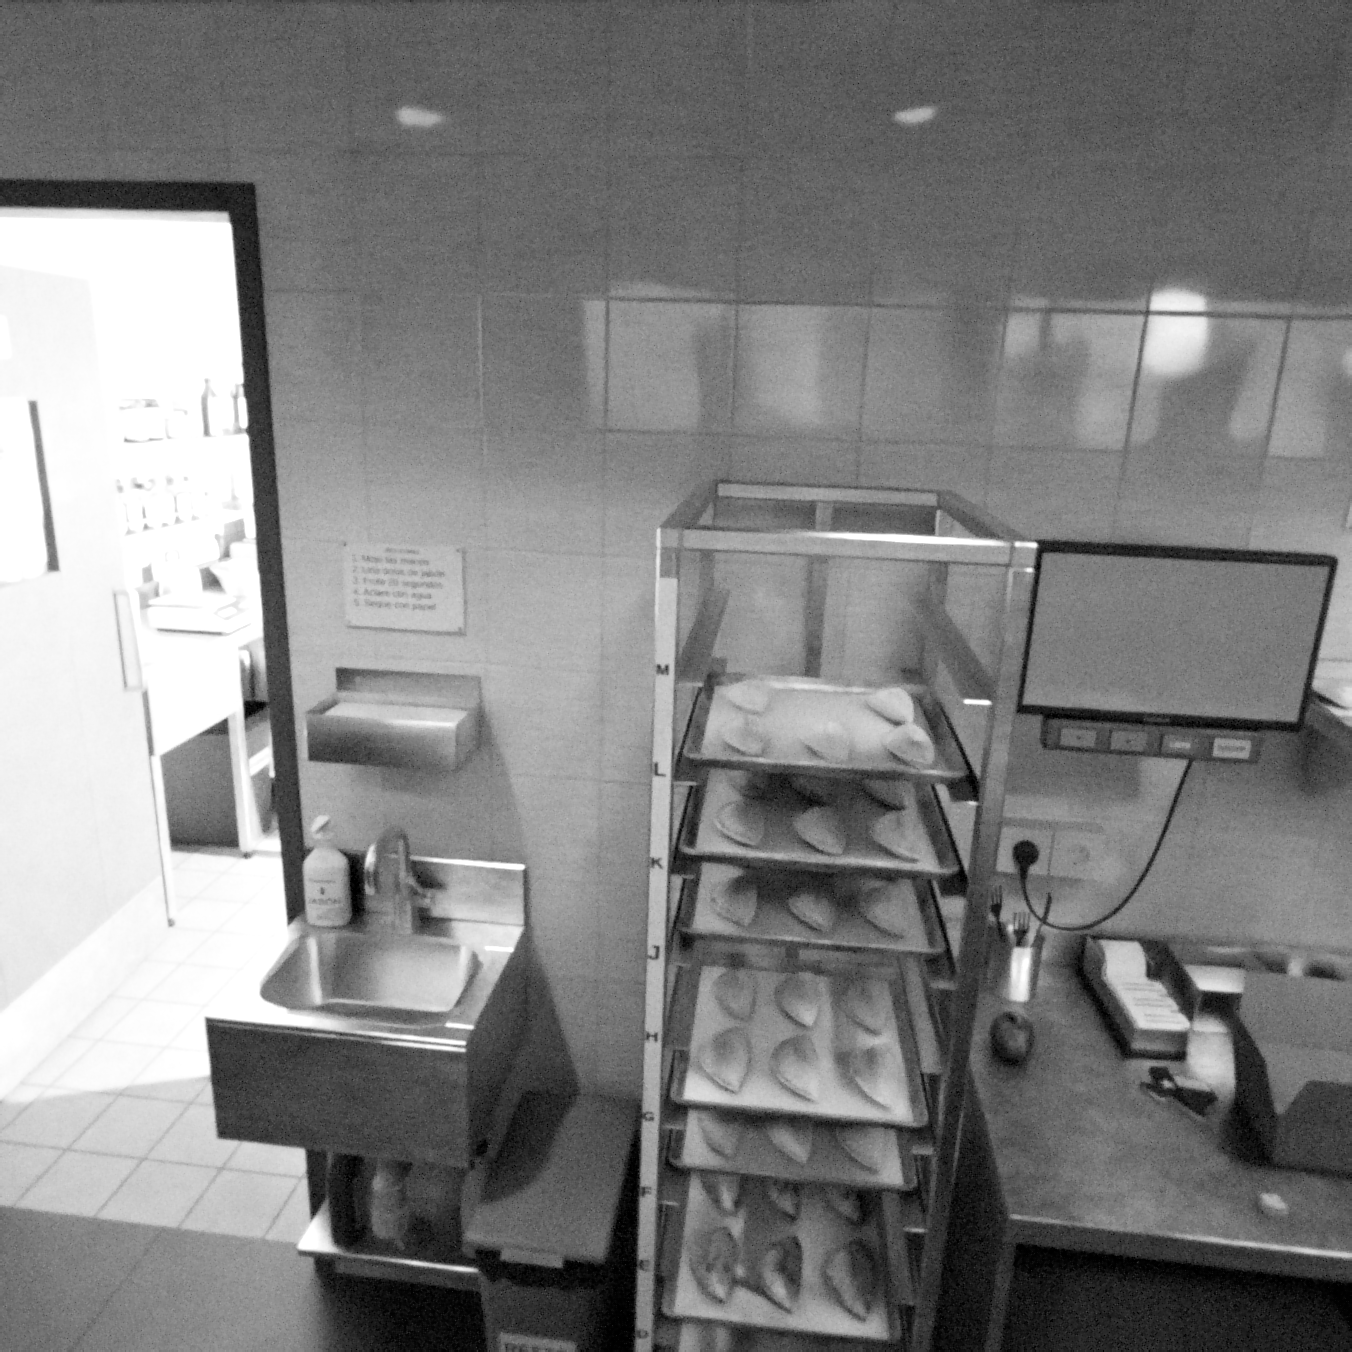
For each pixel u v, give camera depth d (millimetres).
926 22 1412
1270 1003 1425
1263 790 1650
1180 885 1710
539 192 1531
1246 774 1646
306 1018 1573
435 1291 2125
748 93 1462
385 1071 1559
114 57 1549
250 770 3994
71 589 2795
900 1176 1342
